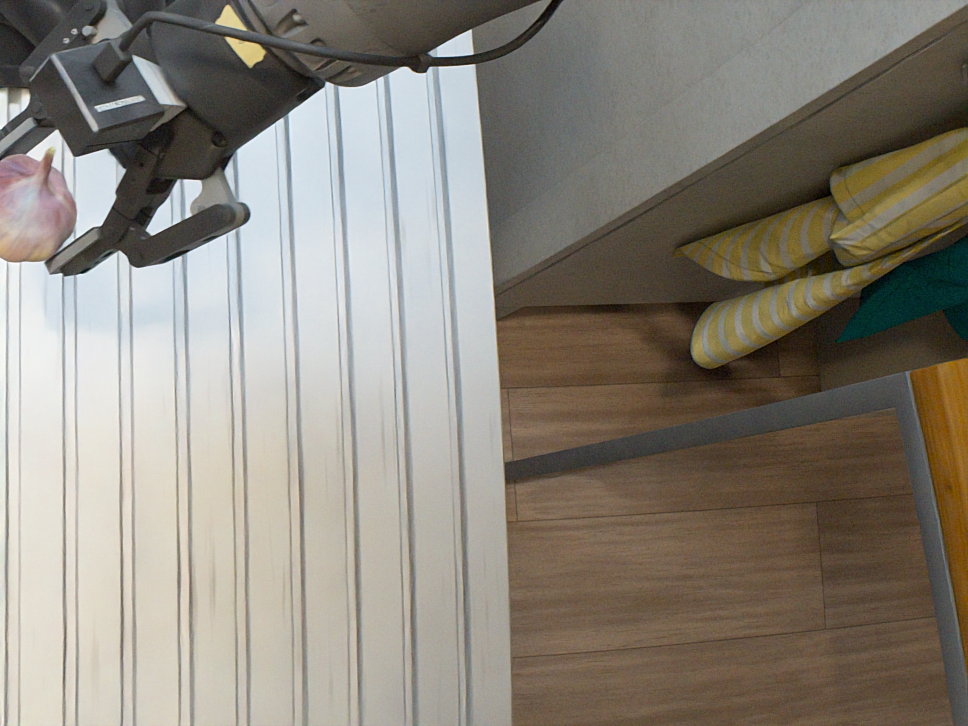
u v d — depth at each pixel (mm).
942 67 821
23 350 989
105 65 587
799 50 912
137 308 996
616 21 1237
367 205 1015
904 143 994
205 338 992
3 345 989
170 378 985
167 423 978
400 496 979
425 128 1029
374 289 1001
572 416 1801
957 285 1176
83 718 931
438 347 991
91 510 964
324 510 964
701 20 1072
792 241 1133
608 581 1751
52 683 936
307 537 960
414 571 956
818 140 987
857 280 1065
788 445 1792
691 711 1711
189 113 646
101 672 938
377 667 940
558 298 1632
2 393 982
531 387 1810
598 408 1804
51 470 970
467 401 983
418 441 976
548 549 1761
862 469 1785
